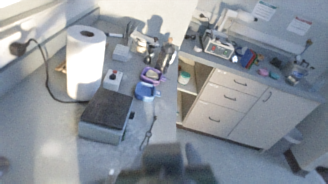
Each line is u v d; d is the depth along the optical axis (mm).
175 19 1202
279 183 1805
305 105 1573
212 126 1811
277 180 1826
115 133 514
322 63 1941
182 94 2210
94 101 546
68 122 568
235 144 2028
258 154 2021
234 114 1695
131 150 563
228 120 1746
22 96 587
